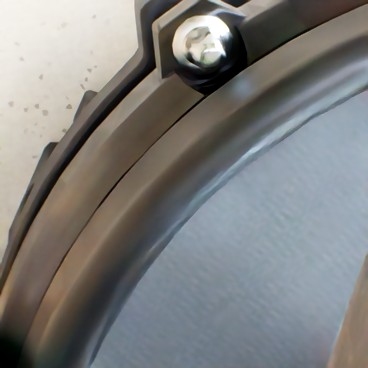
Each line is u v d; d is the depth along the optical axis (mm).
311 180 185
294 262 191
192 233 184
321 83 156
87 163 175
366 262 55
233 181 182
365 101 182
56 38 220
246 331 194
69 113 227
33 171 230
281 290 192
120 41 223
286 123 157
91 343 164
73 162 184
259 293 192
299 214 187
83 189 174
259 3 178
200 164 157
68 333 163
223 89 164
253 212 185
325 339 199
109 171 171
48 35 220
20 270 180
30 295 177
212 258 187
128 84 195
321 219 189
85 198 173
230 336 194
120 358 190
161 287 187
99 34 222
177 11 175
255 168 182
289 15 169
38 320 172
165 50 173
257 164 182
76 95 226
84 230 169
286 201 186
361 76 157
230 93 163
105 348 189
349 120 182
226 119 158
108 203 167
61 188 180
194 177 157
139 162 166
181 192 157
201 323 191
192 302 189
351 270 194
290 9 170
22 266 179
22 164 229
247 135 156
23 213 206
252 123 156
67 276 168
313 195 186
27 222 201
